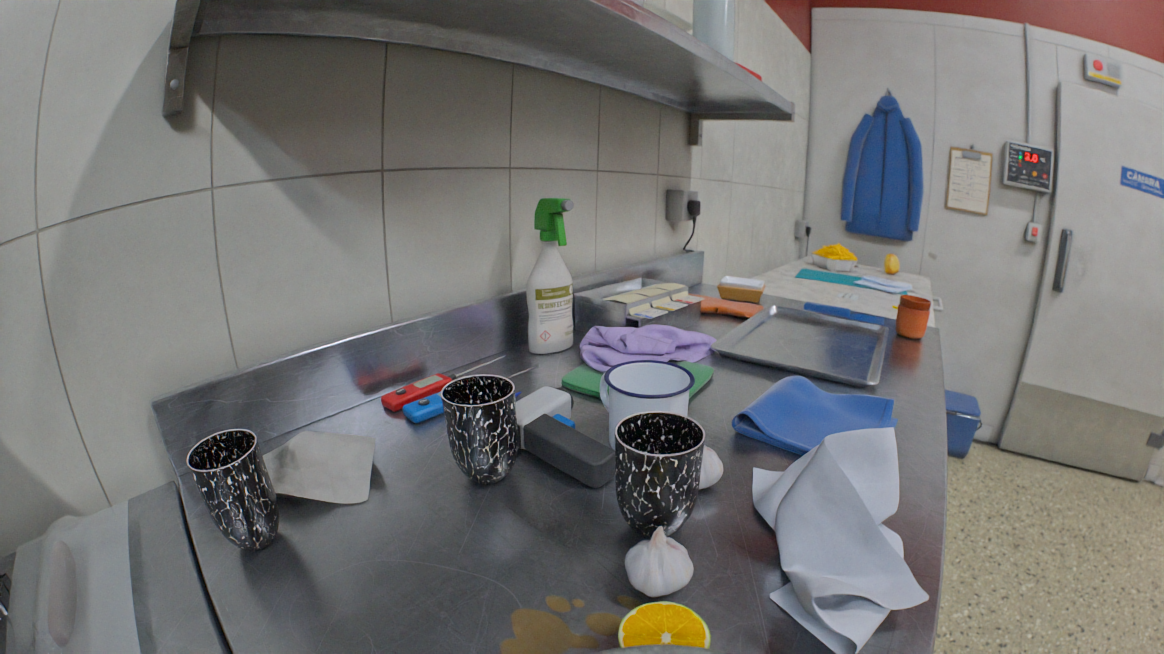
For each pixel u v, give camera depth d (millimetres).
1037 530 1440
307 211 488
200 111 322
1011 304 1960
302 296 508
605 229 1041
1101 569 1129
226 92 343
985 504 1661
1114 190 1428
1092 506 1502
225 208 388
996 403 2110
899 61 1938
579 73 826
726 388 699
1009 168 1741
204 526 297
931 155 2006
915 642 263
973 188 1922
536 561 351
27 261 159
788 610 305
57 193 181
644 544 326
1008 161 1734
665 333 828
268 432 460
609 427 525
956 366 2204
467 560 343
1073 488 1664
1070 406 1797
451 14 476
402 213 615
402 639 256
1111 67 1241
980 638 1020
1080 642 866
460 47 595
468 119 668
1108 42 1230
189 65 286
